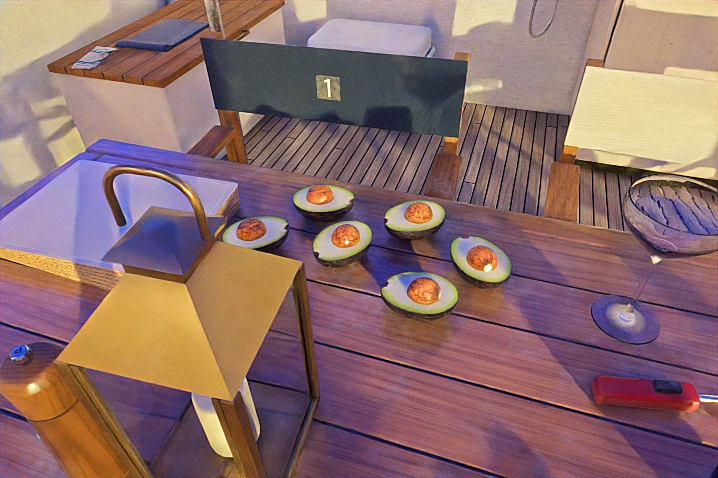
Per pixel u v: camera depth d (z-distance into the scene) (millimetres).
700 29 1674
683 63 1753
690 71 1761
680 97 870
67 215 715
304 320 432
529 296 633
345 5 2574
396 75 971
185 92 1902
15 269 684
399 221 698
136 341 317
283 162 2263
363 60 969
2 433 504
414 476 465
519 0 2307
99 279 646
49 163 2127
